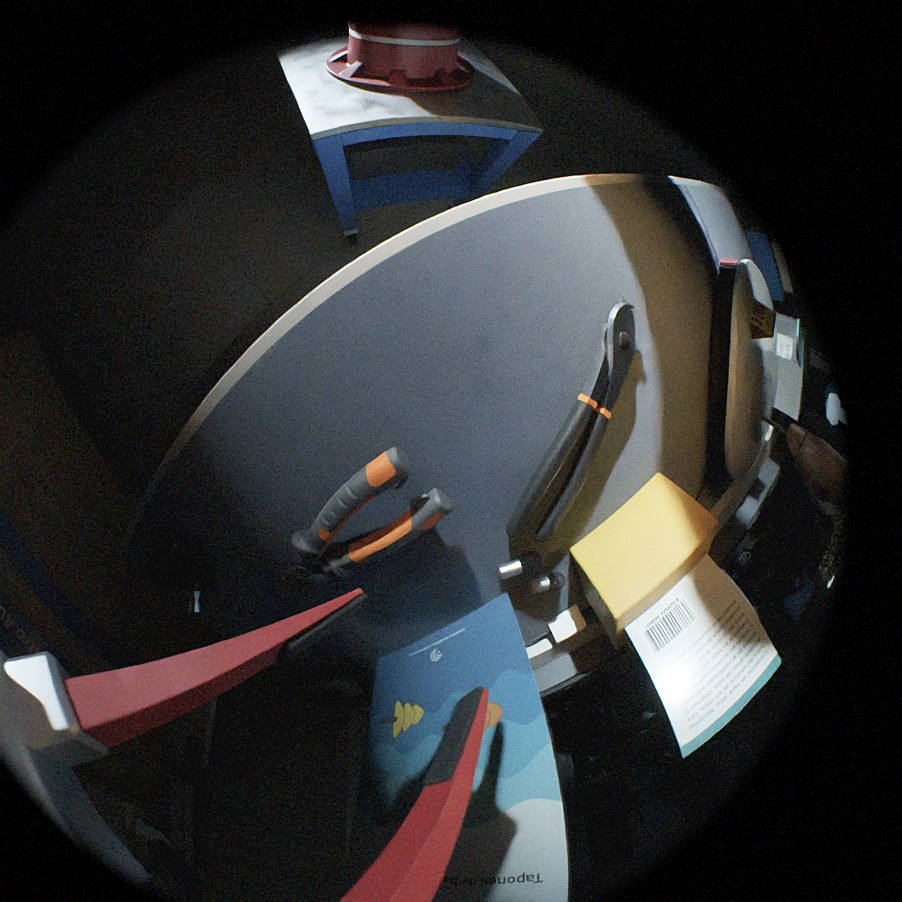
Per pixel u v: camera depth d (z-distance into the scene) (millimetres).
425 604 278
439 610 285
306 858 155
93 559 504
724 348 91
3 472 219
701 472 200
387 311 139
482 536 229
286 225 461
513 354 151
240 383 157
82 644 337
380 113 88
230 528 219
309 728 465
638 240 83
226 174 312
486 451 188
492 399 168
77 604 384
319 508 209
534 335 143
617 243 92
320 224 470
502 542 234
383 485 167
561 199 82
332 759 373
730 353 79
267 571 247
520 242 109
